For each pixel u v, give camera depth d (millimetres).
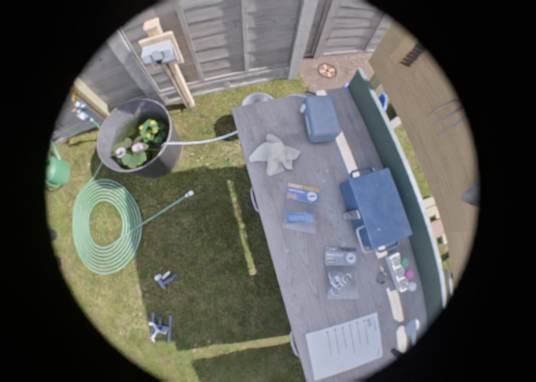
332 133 729
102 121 1720
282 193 762
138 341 1352
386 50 596
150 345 1352
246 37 1353
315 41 1776
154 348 1349
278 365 1362
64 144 1695
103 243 1513
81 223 1525
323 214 750
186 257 1522
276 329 1424
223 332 1406
